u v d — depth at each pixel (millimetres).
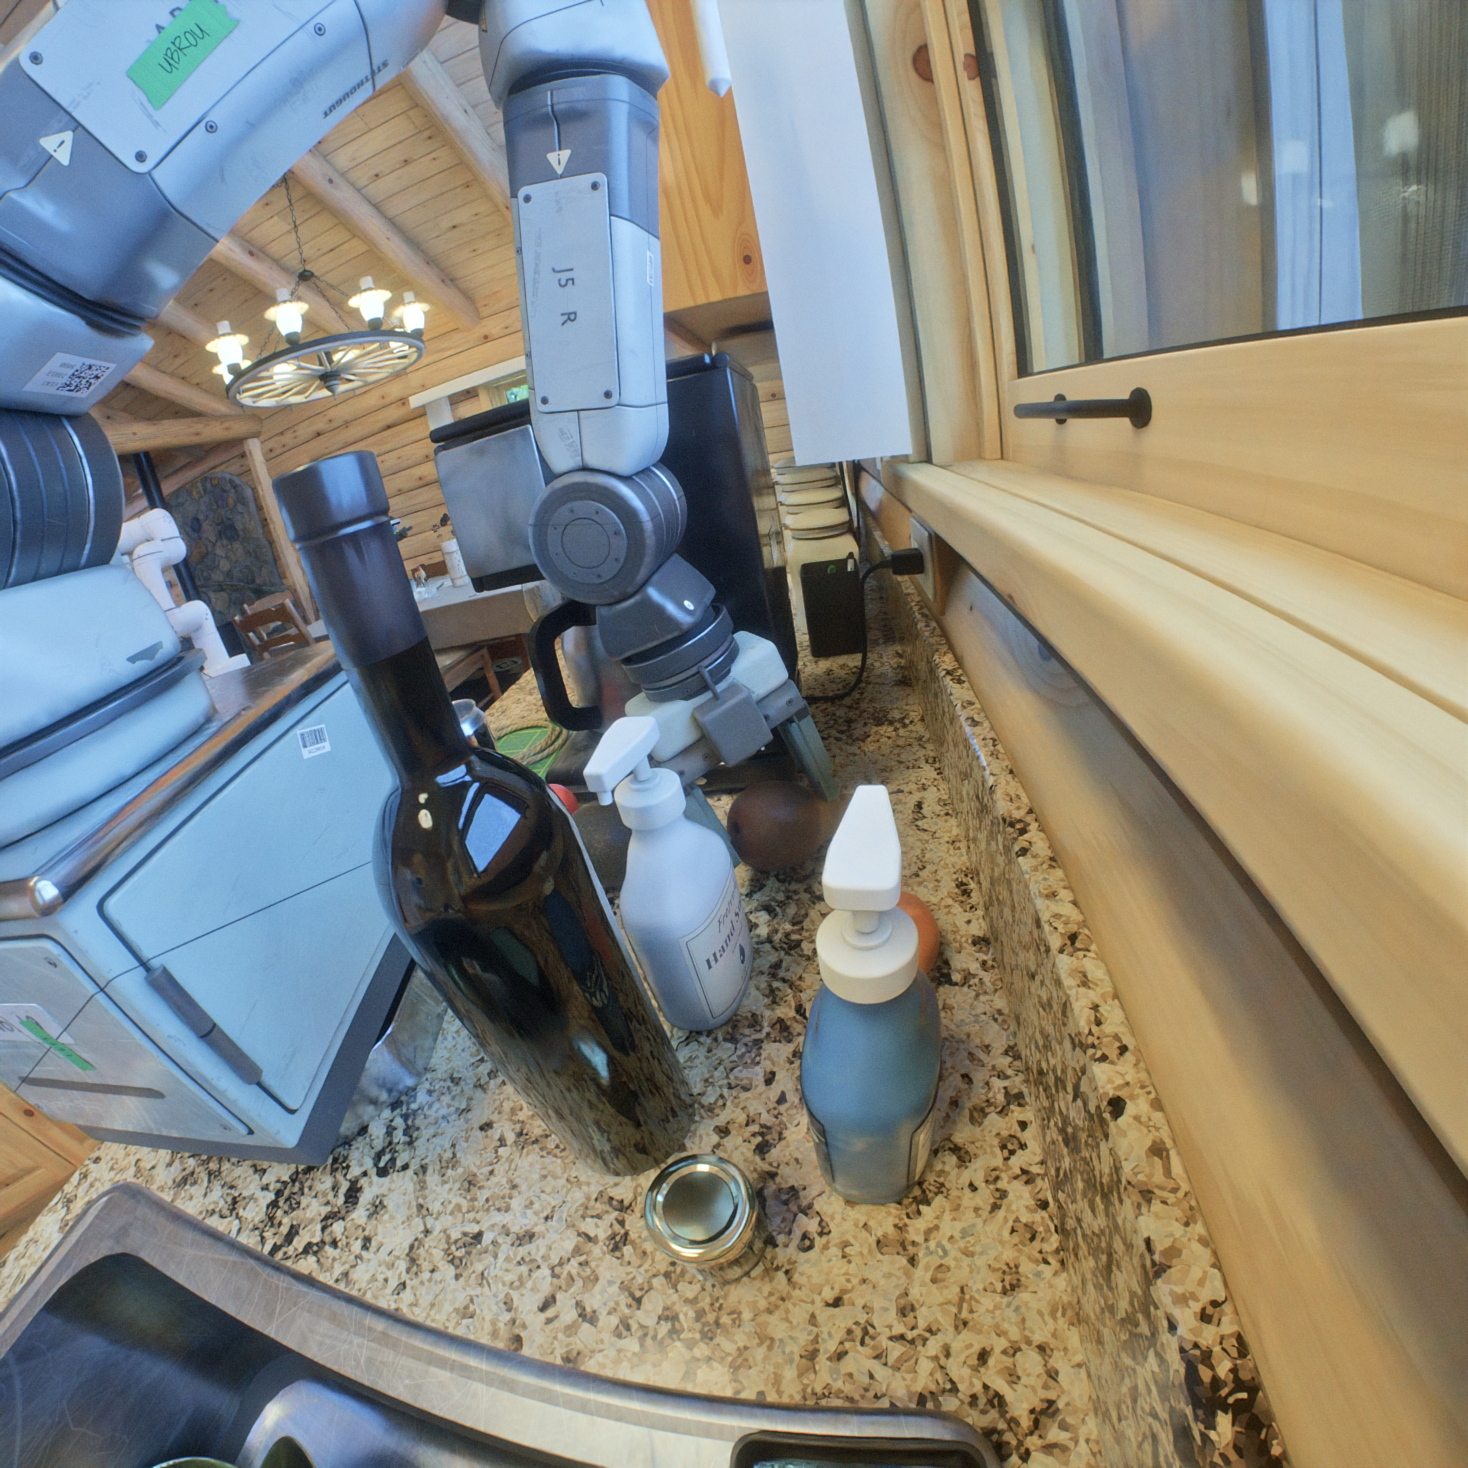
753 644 346
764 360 884
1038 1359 140
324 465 118
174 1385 183
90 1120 177
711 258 577
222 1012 169
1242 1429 67
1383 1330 59
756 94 294
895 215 389
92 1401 146
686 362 361
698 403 374
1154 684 102
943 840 426
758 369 942
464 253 2948
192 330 2631
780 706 355
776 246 349
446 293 3105
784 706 356
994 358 413
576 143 183
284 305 1901
